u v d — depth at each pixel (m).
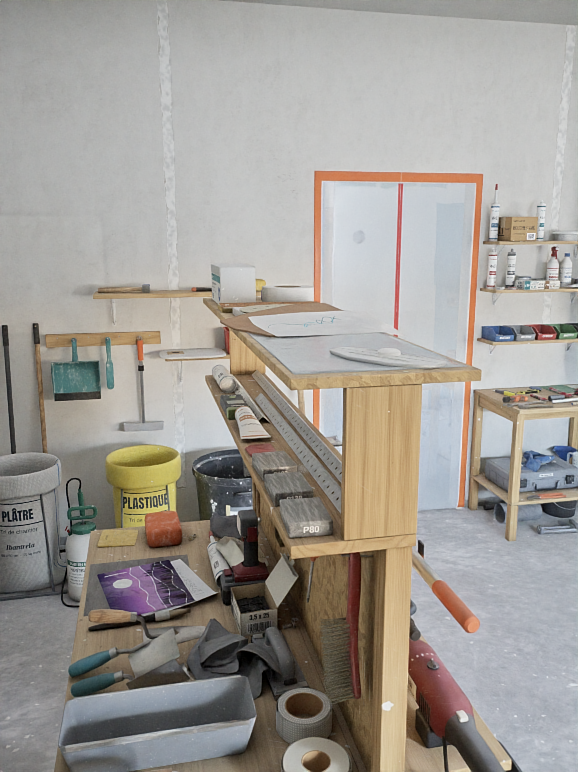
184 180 3.693
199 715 1.395
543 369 4.428
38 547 3.355
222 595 1.859
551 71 4.022
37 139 3.495
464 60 3.894
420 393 1.028
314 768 1.272
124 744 1.253
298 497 1.189
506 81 3.974
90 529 3.323
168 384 3.906
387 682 1.130
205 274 3.822
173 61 3.559
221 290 1.954
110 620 1.652
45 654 2.947
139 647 1.566
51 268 3.637
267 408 1.817
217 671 1.565
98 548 2.190
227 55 3.611
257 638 1.672
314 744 1.281
